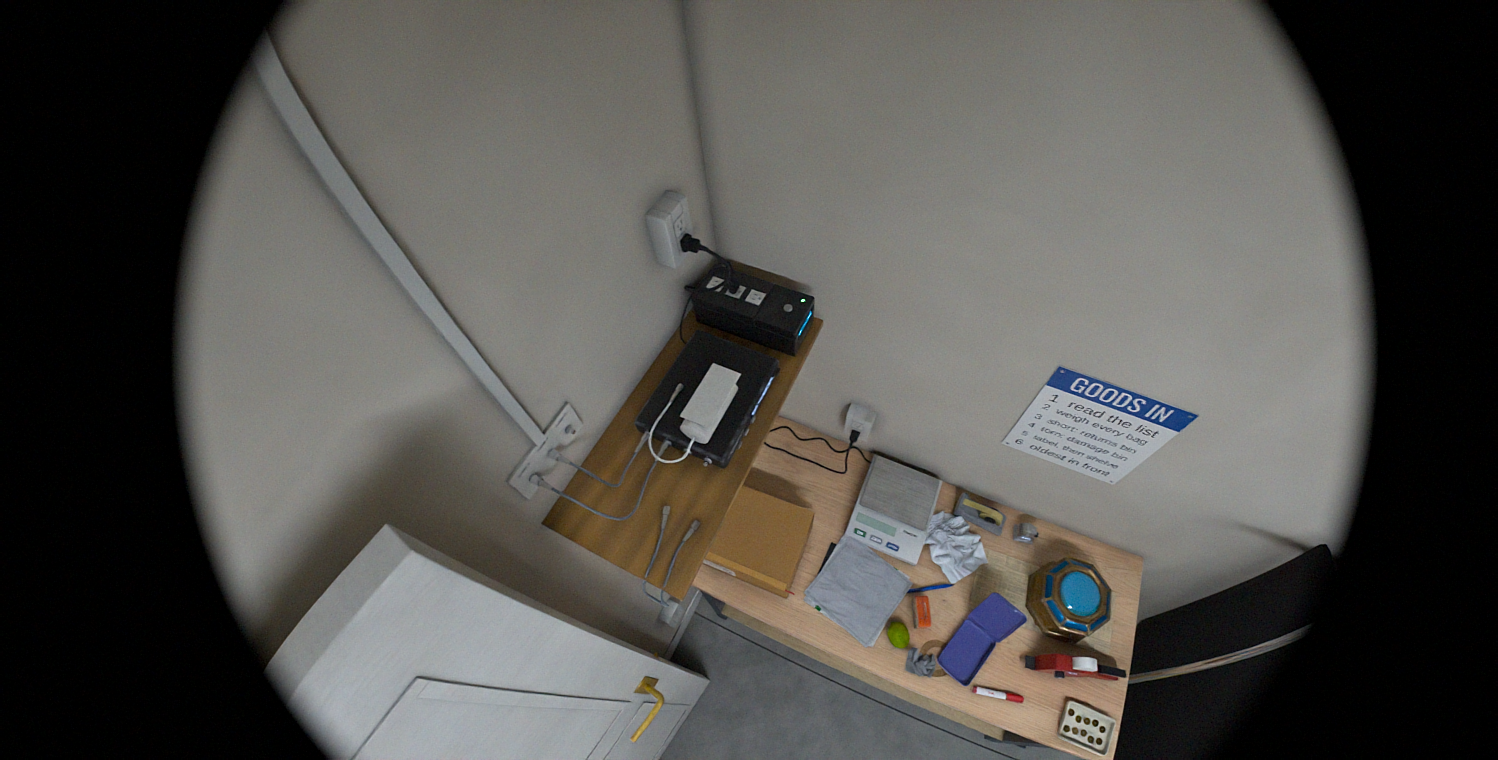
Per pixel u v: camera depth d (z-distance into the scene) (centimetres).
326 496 51.1
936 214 91.0
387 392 55.3
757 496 148.4
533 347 76.4
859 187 93.7
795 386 158.4
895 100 78.5
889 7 68.3
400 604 41.3
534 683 70.0
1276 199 62.4
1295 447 90.9
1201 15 51.9
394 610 40.9
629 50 73.2
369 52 41.1
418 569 41.7
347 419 51.3
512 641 60.1
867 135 85.2
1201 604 139.2
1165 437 105.9
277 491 45.4
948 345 115.3
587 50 65.8
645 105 81.3
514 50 55.6
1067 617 128.8
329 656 35.8
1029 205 81.9
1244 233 68.2
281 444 44.8
